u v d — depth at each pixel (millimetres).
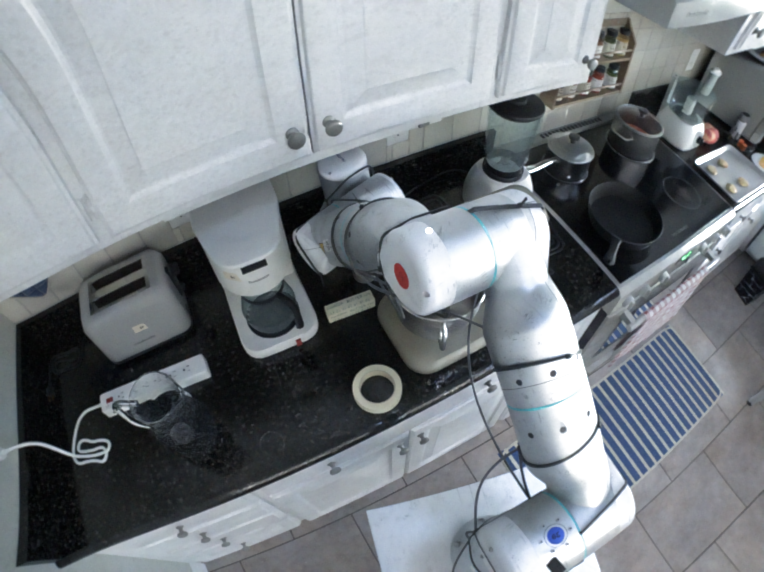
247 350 1037
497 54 787
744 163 1541
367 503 1697
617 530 497
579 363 493
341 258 698
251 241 844
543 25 753
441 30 670
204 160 655
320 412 991
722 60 1576
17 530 707
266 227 864
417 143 1307
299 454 934
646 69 1545
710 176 1445
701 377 1949
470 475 1758
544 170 1441
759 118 1540
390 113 761
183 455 921
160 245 1109
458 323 930
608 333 1444
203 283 1191
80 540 783
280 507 1260
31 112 452
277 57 580
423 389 1022
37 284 915
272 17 527
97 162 544
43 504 779
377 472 1375
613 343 1662
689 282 1382
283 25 545
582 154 1345
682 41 1503
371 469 1302
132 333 984
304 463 928
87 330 907
